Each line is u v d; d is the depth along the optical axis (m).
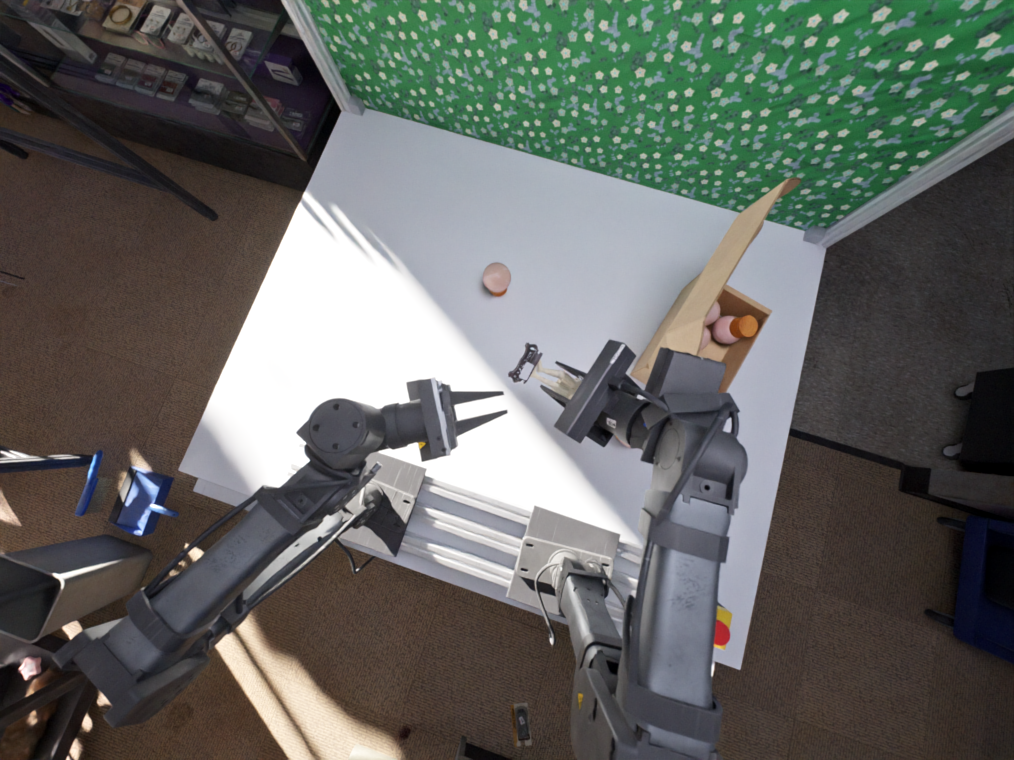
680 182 0.795
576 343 0.780
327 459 0.334
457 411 0.759
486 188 0.840
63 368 1.567
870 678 1.348
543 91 0.690
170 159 1.725
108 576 1.277
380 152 0.858
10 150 1.677
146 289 1.622
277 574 0.457
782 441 0.743
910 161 0.603
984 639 1.181
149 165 1.358
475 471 0.739
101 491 1.463
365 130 0.868
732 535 0.715
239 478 0.741
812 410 1.507
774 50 0.517
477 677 1.362
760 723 1.329
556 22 0.570
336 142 0.864
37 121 1.766
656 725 0.231
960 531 1.427
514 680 1.359
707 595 0.260
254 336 0.789
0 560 1.177
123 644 0.307
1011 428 1.264
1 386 1.557
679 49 0.553
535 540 0.673
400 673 1.366
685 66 0.573
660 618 0.256
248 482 0.740
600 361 0.387
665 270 0.804
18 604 1.218
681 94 0.616
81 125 1.152
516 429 0.752
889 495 1.451
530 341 0.781
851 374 1.530
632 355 0.387
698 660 0.247
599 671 0.320
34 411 1.539
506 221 0.827
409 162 0.853
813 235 0.787
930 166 0.591
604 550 0.678
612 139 0.744
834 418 1.501
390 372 0.773
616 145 0.755
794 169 0.682
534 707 1.344
